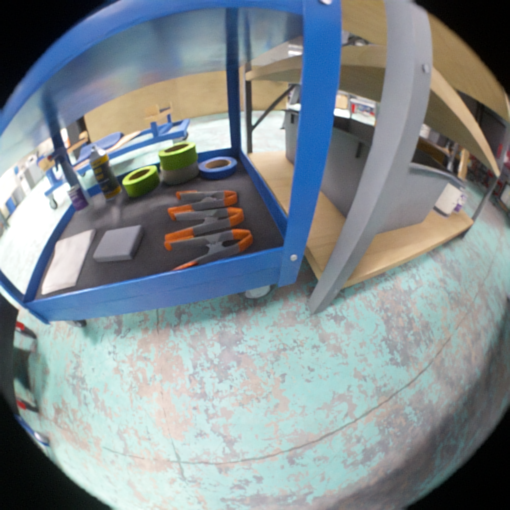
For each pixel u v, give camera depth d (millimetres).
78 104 140
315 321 421
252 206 389
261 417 277
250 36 105
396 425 210
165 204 406
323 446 218
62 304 200
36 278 223
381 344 364
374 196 175
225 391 314
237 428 258
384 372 315
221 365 353
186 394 301
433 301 422
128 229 318
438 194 356
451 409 162
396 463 122
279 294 473
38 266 238
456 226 482
